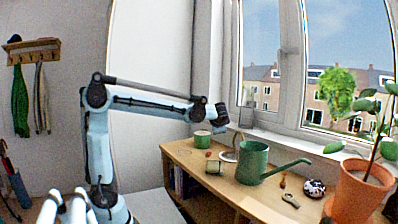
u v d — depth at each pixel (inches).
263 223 12.41
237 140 31.43
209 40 35.45
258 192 17.16
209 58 36.12
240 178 19.21
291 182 18.61
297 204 13.50
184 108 15.75
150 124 37.64
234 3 33.05
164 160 33.09
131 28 30.27
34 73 39.03
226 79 37.77
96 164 11.94
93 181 12.19
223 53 37.61
